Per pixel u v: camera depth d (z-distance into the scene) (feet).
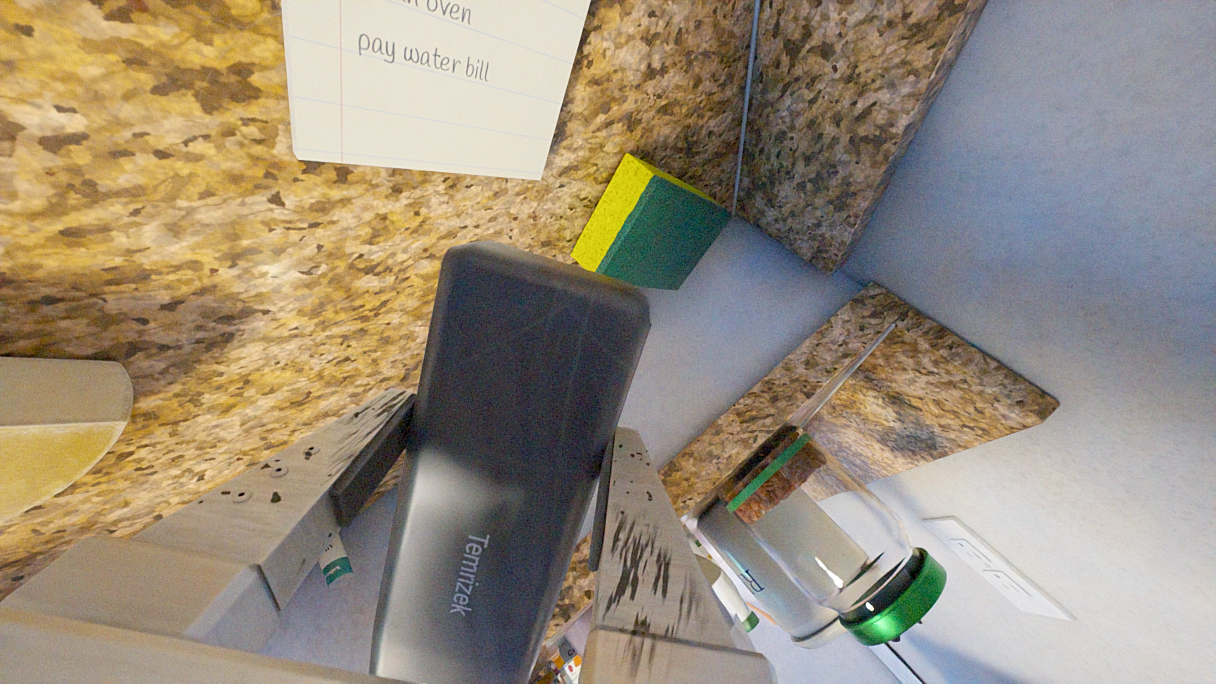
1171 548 0.877
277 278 0.545
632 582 0.227
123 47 0.347
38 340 0.437
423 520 0.330
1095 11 0.495
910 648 3.200
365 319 0.671
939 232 0.829
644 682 0.182
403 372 0.805
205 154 0.422
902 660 3.711
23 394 0.412
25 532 0.560
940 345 0.945
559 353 0.289
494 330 0.286
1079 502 0.991
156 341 0.506
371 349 0.719
